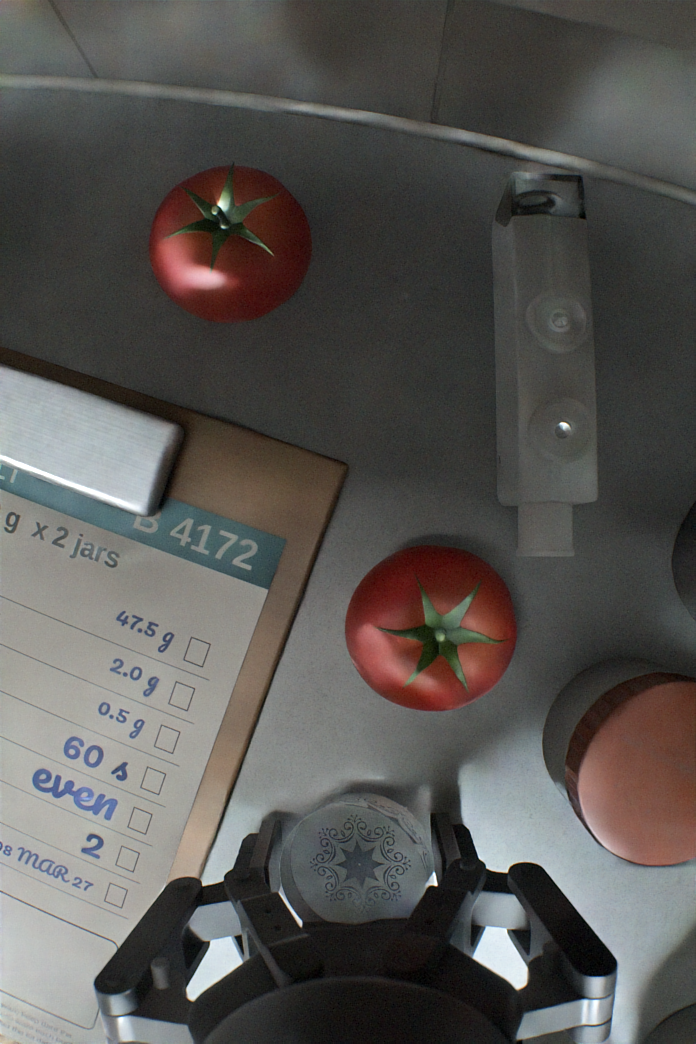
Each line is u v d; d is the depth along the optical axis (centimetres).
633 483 25.1
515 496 21.8
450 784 25.0
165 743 24.8
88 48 23.4
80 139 26.0
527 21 18.2
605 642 25.0
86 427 23.9
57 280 25.9
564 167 25.3
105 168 25.9
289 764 25.2
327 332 25.5
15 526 25.1
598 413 25.2
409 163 25.6
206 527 24.9
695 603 23.8
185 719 24.8
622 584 25.0
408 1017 11.0
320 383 25.5
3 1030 24.7
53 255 25.9
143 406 25.1
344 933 17.2
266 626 24.9
